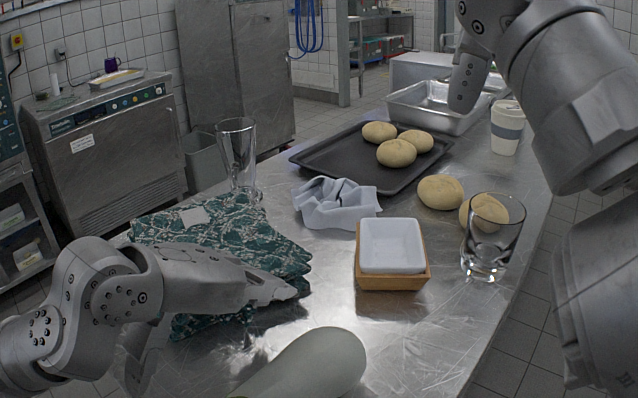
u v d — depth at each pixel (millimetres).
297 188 759
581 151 102
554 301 102
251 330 452
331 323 457
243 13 2176
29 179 1509
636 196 92
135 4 2348
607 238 91
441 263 540
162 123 2016
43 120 1477
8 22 1677
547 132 117
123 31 2360
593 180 105
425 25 6213
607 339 80
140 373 266
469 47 228
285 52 2527
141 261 265
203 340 437
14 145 1356
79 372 196
